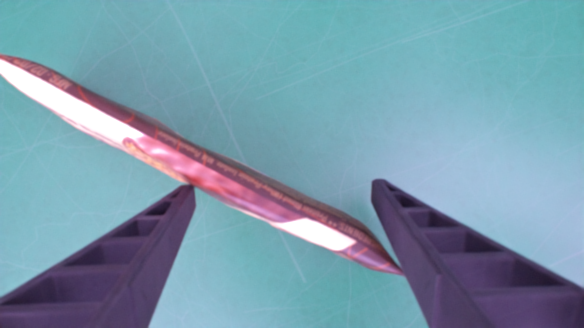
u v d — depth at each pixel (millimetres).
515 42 206
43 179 211
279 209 142
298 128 206
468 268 100
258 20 217
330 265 195
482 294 85
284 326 193
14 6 227
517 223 193
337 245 140
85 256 108
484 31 208
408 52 209
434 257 100
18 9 227
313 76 210
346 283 194
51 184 210
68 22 224
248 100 210
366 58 210
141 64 217
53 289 98
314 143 205
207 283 198
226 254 199
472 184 197
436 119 203
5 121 217
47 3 226
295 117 207
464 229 115
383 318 190
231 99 211
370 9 213
